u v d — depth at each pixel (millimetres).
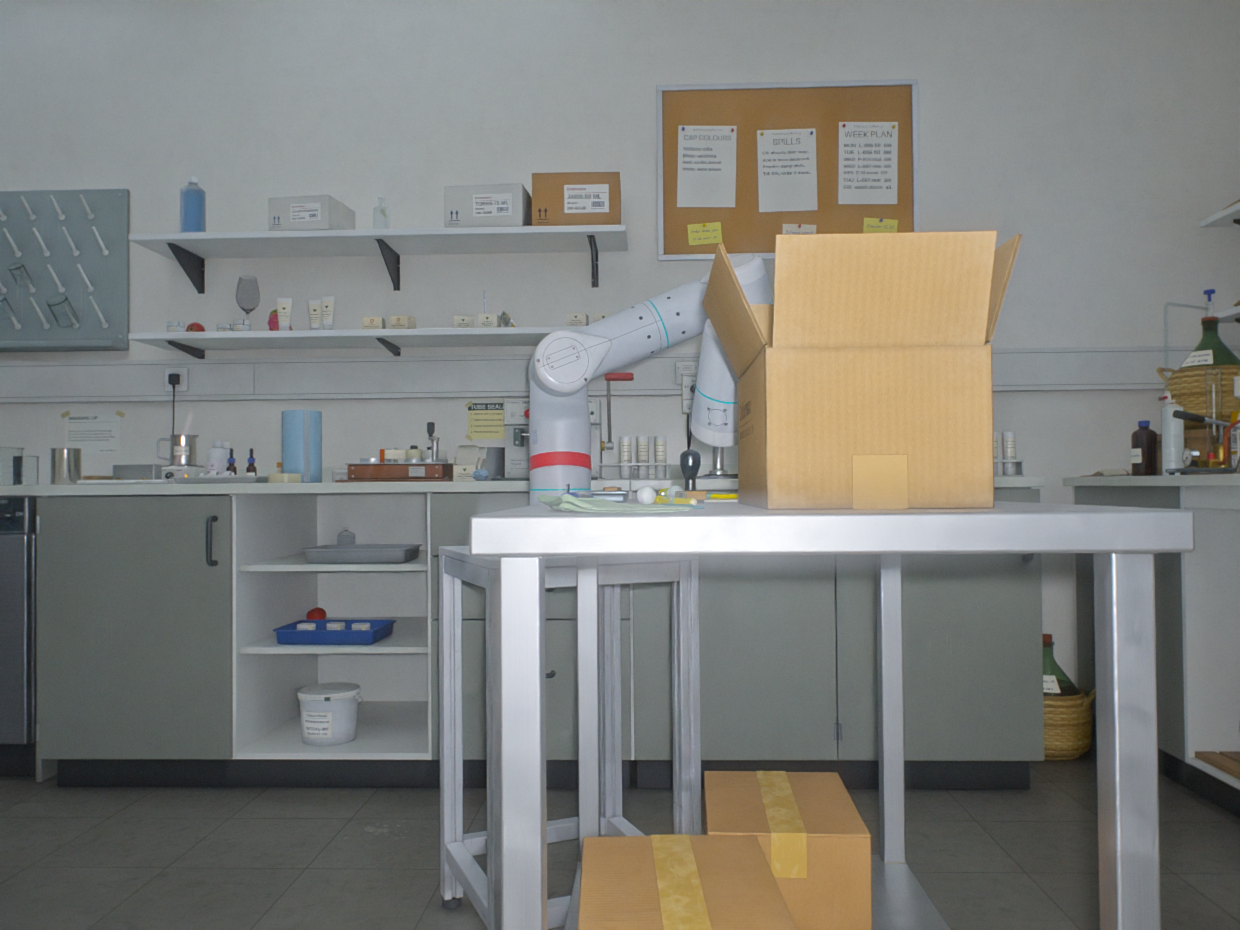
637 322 1832
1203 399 2982
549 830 2076
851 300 864
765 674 2681
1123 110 3403
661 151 3442
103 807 2642
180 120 3526
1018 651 2657
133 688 2745
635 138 3464
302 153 3508
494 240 3288
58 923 1936
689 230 3439
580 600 1635
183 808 2628
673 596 1813
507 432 3171
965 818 2497
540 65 3482
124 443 3513
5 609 2852
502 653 817
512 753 815
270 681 3001
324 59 3511
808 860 1285
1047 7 3419
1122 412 3385
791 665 2678
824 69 3444
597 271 3457
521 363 3420
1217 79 3393
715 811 1376
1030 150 3413
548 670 2703
